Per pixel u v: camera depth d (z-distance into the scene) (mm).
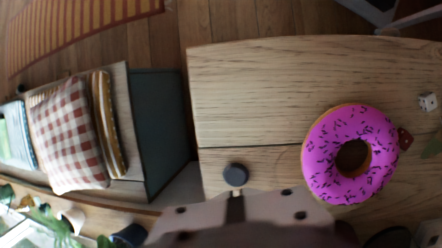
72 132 576
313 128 202
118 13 1078
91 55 1169
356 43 201
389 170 189
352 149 226
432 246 210
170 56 1093
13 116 779
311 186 212
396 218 233
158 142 866
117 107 690
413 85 197
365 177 200
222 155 252
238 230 54
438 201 217
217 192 263
